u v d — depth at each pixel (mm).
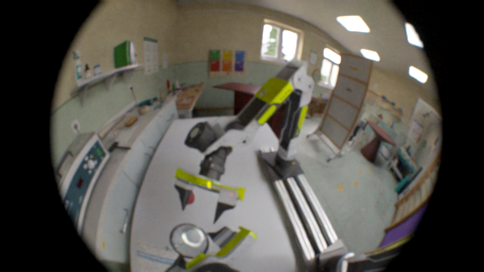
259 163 577
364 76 846
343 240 492
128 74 605
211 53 1990
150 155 595
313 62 2571
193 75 2268
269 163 517
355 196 941
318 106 3399
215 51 1983
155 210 281
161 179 413
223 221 318
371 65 657
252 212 358
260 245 246
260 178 498
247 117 266
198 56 2032
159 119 761
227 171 518
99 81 277
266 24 1930
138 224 194
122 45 338
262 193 432
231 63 2228
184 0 912
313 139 2122
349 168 1418
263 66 2496
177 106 1216
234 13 1547
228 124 286
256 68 2500
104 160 224
